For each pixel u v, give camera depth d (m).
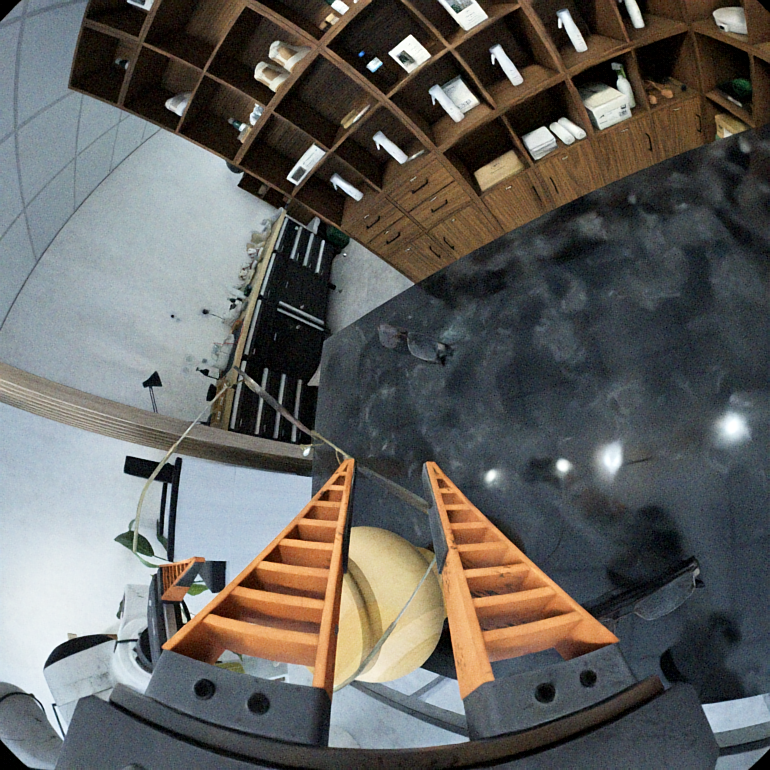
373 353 0.466
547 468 0.234
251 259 2.681
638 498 0.170
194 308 2.129
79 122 0.749
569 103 0.806
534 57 0.728
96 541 1.131
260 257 2.234
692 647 0.087
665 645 0.104
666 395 0.174
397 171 1.257
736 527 0.102
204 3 0.439
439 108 1.104
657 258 0.195
